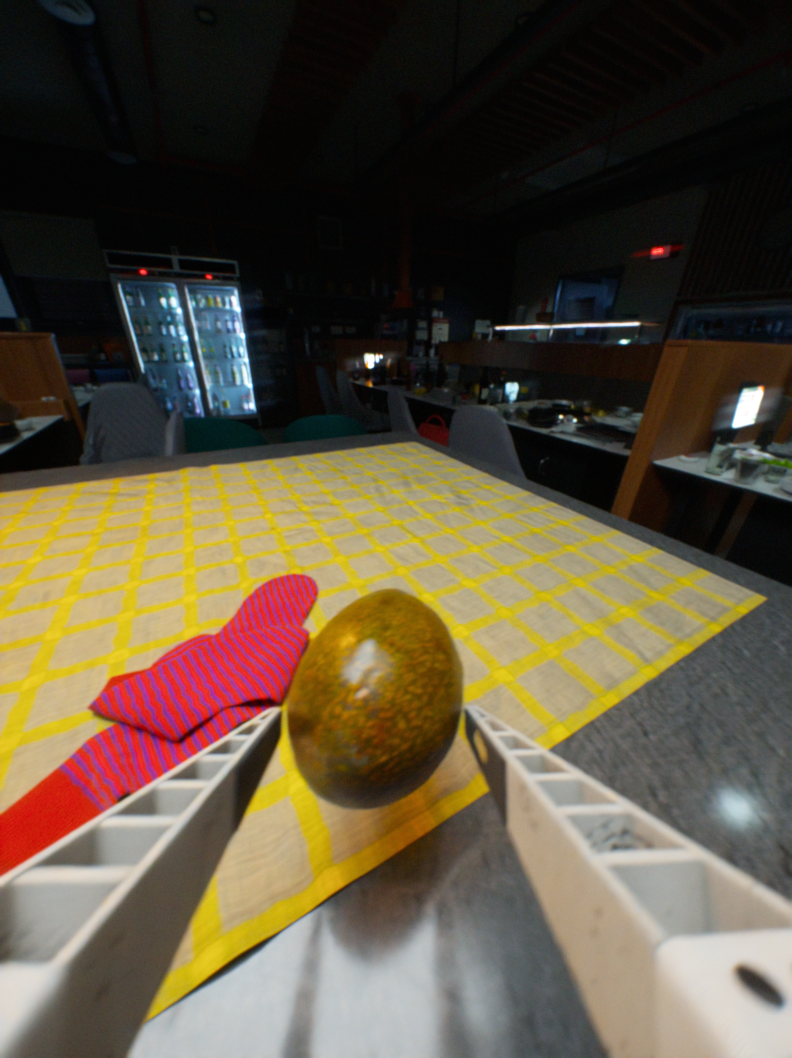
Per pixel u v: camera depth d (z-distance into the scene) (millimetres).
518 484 663
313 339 5413
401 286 3398
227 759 97
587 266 5260
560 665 288
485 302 6433
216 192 4248
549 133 3119
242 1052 128
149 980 58
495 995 141
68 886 55
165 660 283
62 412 2018
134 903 54
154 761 215
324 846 180
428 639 140
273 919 157
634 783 211
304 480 662
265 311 4484
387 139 3417
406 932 156
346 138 3410
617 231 4808
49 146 3520
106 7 2046
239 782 95
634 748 230
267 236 4644
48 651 292
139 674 255
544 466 2057
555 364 3199
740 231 3735
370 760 112
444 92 2750
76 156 3650
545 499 598
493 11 2054
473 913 162
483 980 144
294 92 2611
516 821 91
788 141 2856
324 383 3732
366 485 644
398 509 553
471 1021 135
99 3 2020
